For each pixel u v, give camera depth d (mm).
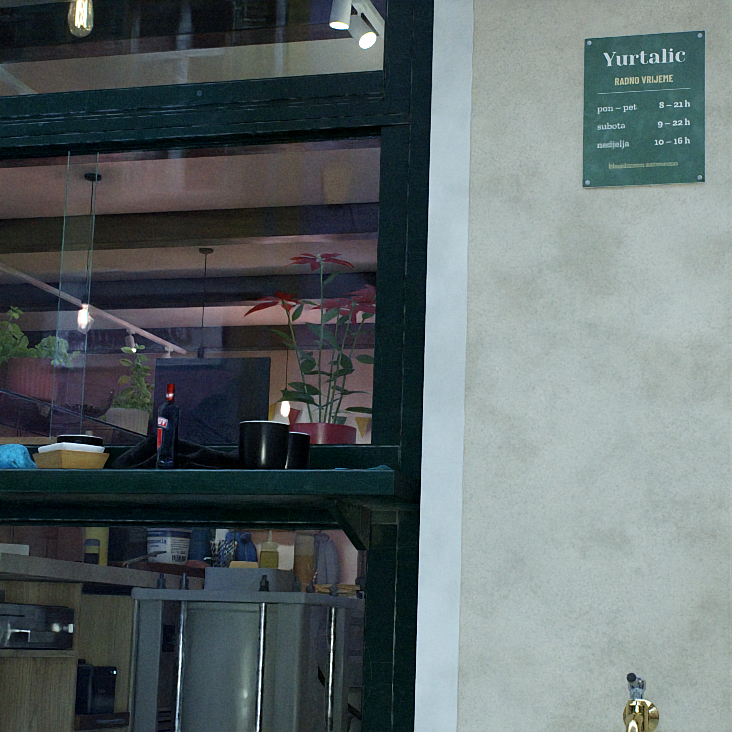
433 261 2717
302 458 2994
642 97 2670
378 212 3163
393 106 3199
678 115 2648
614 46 2698
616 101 2681
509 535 2609
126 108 3372
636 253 2631
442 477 2649
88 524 3245
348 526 2931
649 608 2528
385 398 3092
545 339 2648
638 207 2643
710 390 2560
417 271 3110
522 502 2612
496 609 2594
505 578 2598
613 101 2682
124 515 3196
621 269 2633
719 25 2658
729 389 2552
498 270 2690
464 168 2730
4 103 3456
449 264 2708
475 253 2706
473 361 2675
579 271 2652
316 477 2768
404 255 3132
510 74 2744
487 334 2676
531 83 2731
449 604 2609
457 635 2597
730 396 2550
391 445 3073
